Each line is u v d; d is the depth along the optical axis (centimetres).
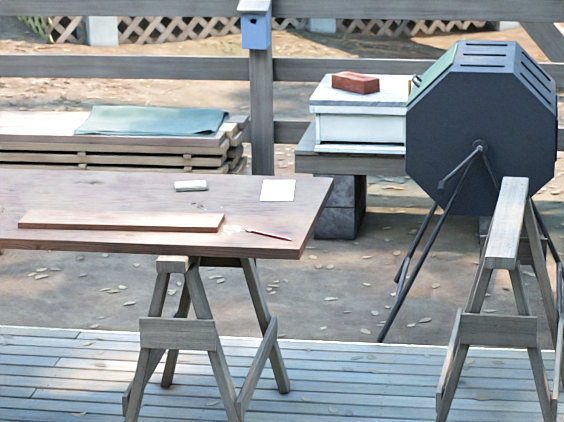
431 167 563.5
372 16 749.6
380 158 690.2
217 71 770.3
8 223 478.9
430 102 556.3
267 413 526.4
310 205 492.0
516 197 508.5
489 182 561.6
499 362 564.4
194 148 707.6
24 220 475.3
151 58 773.7
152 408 531.6
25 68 785.9
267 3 736.3
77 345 587.7
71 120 743.7
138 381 472.7
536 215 626.8
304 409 529.0
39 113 759.0
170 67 773.6
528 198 523.4
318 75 762.7
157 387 548.8
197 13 763.0
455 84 552.8
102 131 719.8
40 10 775.4
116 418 523.9
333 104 686.6
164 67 774.1
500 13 739.1
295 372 559.9
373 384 549.7
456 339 520.5
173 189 511.8
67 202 499.6
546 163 556.1
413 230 715.8
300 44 1230.0
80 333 599.8
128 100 1048.2
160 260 453.4
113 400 538.4
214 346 464.1
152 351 474.1
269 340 523.5
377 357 572.0
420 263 570.1
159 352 518.2
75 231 470.1
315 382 551.2
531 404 528.8
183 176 526.6
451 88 553.5
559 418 517.4
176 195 505.1
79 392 545.3
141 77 777.5
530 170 557.8
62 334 598.6
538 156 555.8
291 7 754.6
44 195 507.6
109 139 712.9
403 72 755.4
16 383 553.4
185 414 526.5
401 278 615.7
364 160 691.7
